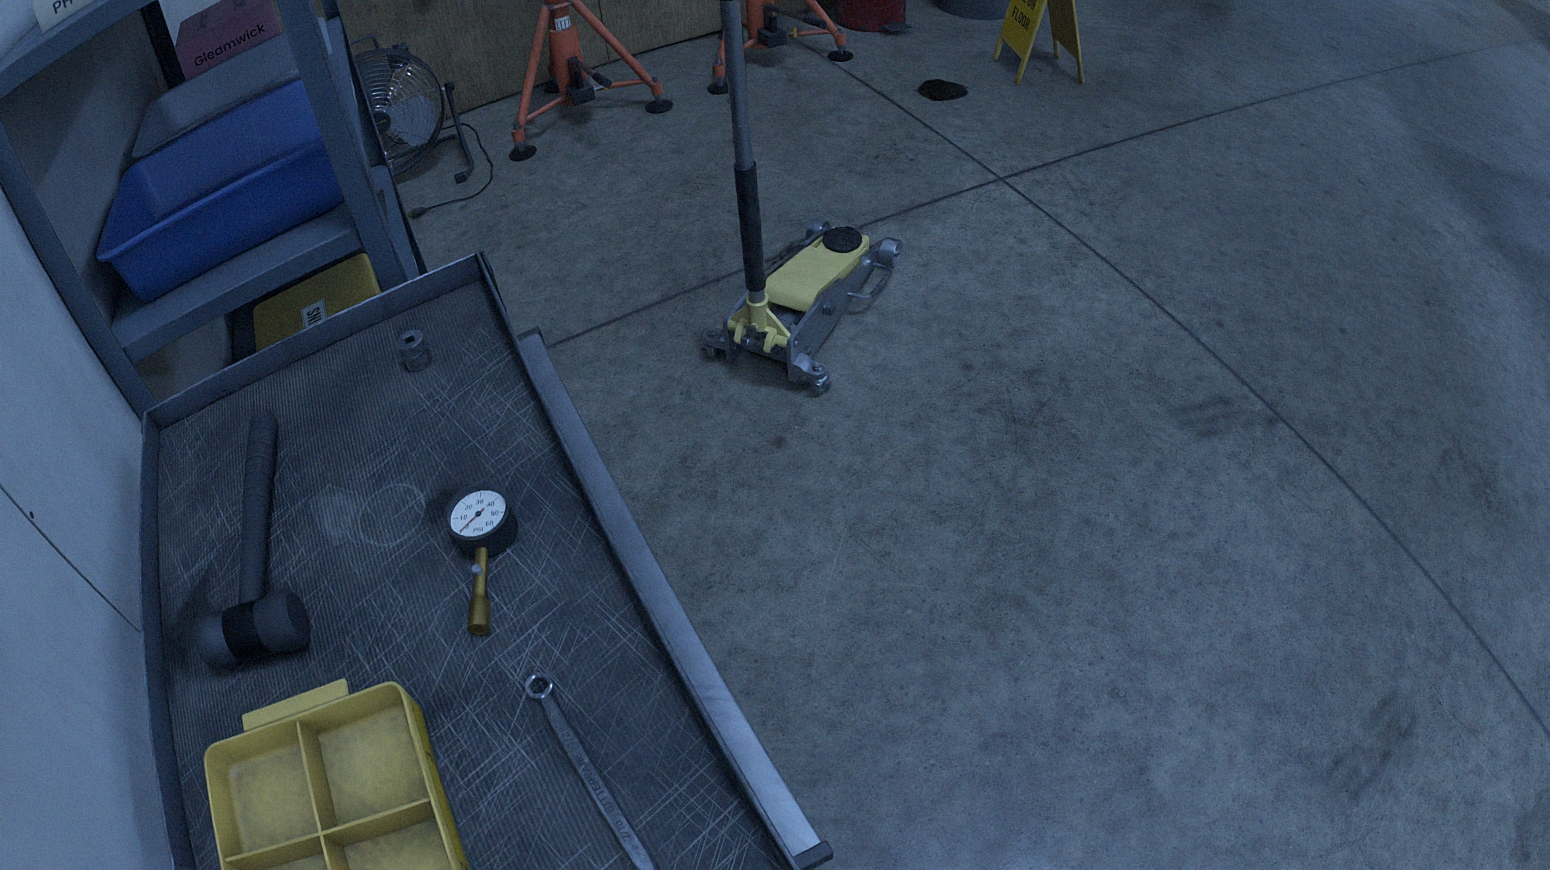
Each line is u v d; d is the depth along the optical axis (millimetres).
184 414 794
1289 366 1908
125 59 1076
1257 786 1248
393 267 954
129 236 872
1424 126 2858
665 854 502
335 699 538
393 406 781
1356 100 2963
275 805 513
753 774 548
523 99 2630
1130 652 1462
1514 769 1118
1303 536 1581
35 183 676
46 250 664
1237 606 1496
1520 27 4544
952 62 3032
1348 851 1121
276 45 1198
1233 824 1210
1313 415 1797
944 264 2211
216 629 567
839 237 2142
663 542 1698
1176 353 1957
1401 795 1164
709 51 3190
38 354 628
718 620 1576
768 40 2919
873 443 1831
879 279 2182
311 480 726
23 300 613
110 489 728
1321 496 1643
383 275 954
